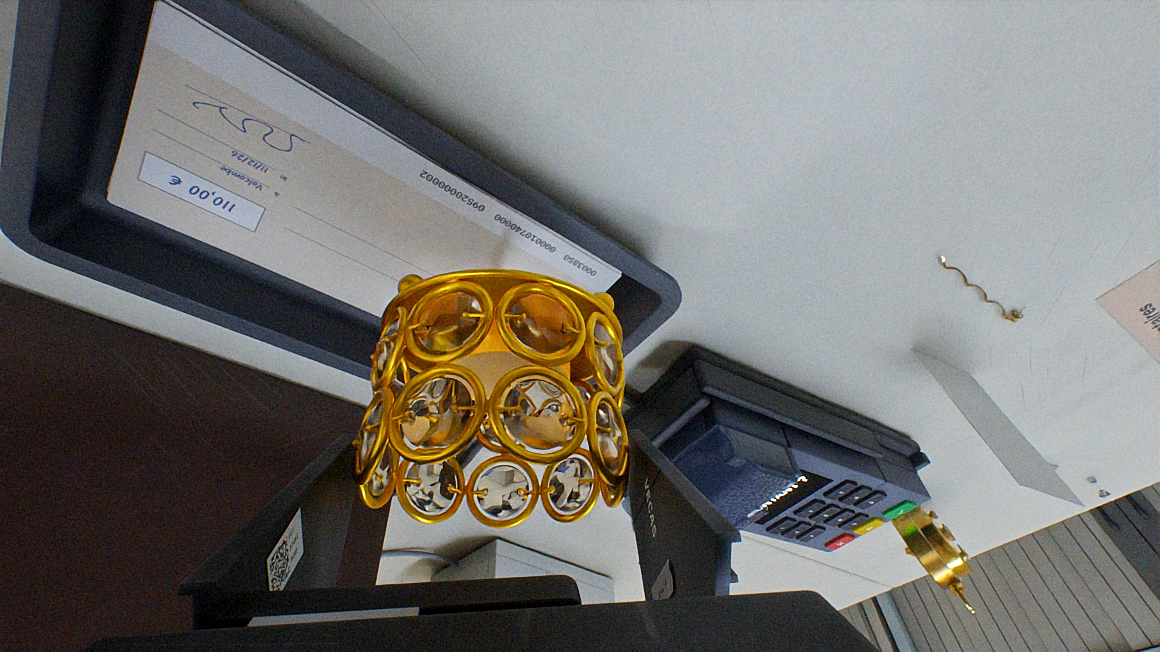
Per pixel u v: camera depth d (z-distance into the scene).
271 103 0.178
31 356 0.214
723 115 0.200
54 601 0.177
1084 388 0.339
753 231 0.236
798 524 0.339
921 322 0.285
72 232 0.192
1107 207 0.243
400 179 0.200
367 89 0.160
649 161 0.210
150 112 0.177
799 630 0.073
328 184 0.199
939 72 0.195
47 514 0.189
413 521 0.383
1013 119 0.210
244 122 0.182
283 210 0.205
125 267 0.197
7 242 0.210
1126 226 0.252
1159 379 0.340
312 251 0.218
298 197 0.202
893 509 0.335
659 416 0.281
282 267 0.222
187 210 0.202
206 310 0.210
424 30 0.172
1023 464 0.255
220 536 0.217
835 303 0.270
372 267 0.226
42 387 0.210
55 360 0.218
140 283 0.199
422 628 0.071
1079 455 0.398
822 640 0.071
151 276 0.201
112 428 0.216
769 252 0.245
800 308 0.271
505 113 0.192
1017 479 0.237
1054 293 0.279
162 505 0.211
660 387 0.290
